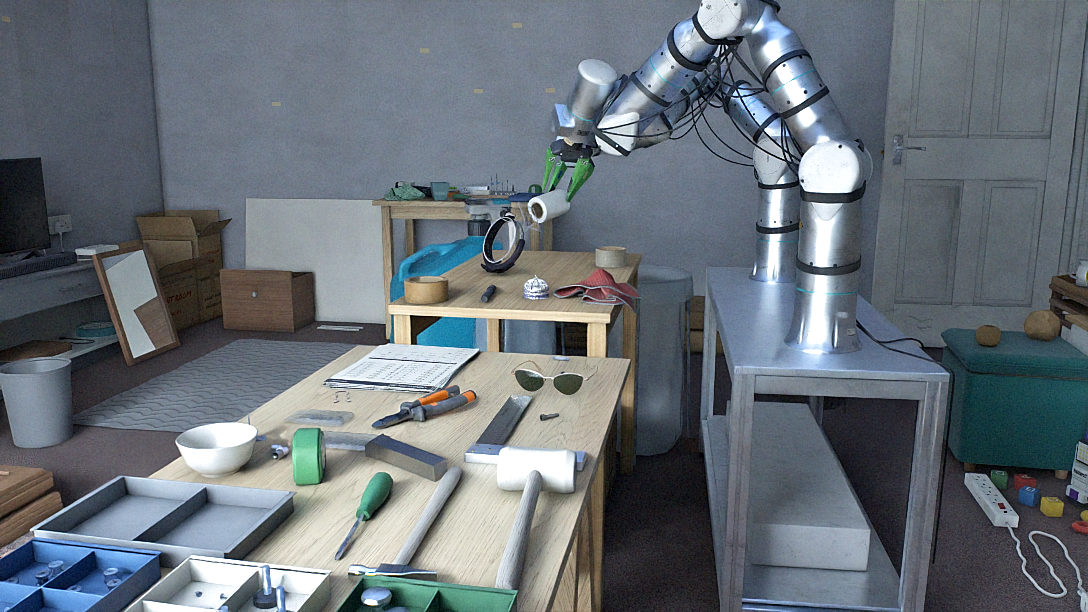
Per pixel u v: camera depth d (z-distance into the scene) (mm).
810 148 1696
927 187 4221
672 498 2621
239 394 3639
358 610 849
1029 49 4018
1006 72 4055
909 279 4326
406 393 1552
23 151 4087
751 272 2614
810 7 4275
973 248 4243
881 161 4359
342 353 4302
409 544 958
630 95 1958
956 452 2804
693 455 2964
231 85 4956
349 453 1266
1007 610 1993
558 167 2474
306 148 4946
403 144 4830
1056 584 2103
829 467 2198
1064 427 2678
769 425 2510
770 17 1799
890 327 1969
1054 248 4181
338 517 1058
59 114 4310
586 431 1357
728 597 1756
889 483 2720
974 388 2722
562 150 2236
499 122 4699
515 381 1625
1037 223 4176
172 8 4929
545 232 4667
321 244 5006
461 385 1600
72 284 3878
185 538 997
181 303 4786
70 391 3106
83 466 2863
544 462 1107
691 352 4296
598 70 2078
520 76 4625
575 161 2467
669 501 2600
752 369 1650
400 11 4678
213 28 4906
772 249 2534
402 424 1390
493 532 1019
